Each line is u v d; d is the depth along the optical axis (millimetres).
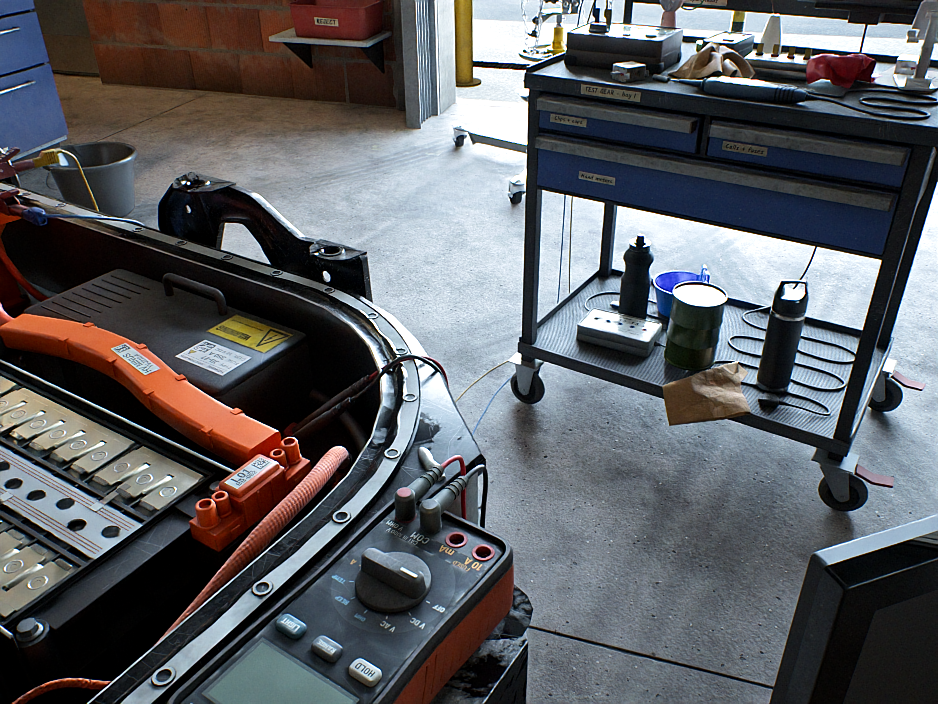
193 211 975
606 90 1676
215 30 4778
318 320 810
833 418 1819
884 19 1776
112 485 601
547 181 1850
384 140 4193
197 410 647
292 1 4549
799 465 1977
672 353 1971
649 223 3247
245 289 857
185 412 645
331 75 4697
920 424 2112
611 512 1842
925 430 2091
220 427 628
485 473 541
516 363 2123
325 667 416
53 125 3829
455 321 2589
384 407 655
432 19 4318
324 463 584
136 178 3734
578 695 1447
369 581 457
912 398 2211
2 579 518
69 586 522
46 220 919
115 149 3391
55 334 751
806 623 789
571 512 1843
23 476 604
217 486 591
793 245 3057
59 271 1049
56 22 5252
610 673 1485
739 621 1582
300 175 3754
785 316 1795
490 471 1966
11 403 683
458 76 5135
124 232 955
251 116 4583
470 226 3236
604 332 2060
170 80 5036
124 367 702
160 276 931
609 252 2379
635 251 2071
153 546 551
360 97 4709
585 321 2108
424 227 3231
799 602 793
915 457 2000
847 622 754
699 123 1611
